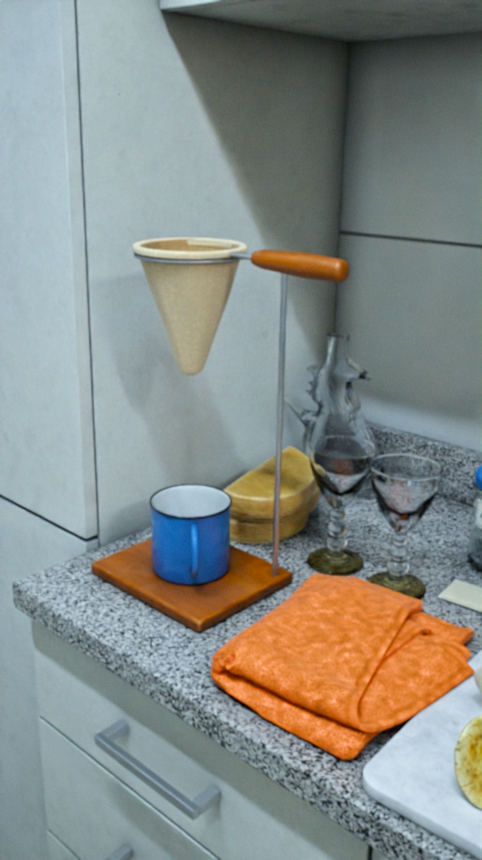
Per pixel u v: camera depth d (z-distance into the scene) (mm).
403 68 1031
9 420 997
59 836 980
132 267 897
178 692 708
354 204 1125
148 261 747
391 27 934
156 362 956
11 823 1271
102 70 812
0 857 1333
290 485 942
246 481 943
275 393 1130
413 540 984
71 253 837
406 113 1042
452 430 1101
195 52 891
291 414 1168
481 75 966
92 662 835
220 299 771
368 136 1087
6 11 819
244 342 1059
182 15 867
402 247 1090
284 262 689
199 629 785
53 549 995
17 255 904
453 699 683
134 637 780
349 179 1122
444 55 991
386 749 625
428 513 1058
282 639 716
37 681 927
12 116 852
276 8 819
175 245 816
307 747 641
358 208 1122
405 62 1027
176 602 815
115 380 917
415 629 757
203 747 735
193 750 747
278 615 756
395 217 1087
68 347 878
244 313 1046
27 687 1127
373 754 635
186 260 728
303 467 979
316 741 638
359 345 1173
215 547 841
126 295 900
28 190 863
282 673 667
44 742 950
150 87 859
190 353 790
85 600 842
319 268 665
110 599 845
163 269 741
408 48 1020
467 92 982
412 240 1079
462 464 1076
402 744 630
